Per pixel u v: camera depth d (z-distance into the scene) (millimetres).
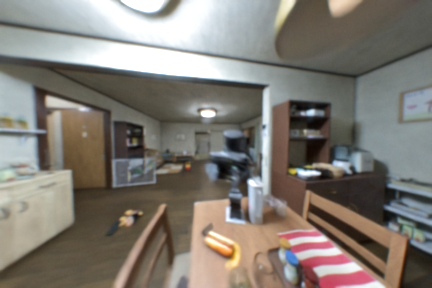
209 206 795
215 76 1195
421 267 892
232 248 457
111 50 1003
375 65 1352
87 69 1029
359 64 1333
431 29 911
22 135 1175
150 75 1123
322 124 1267
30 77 1239
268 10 776
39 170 1297
